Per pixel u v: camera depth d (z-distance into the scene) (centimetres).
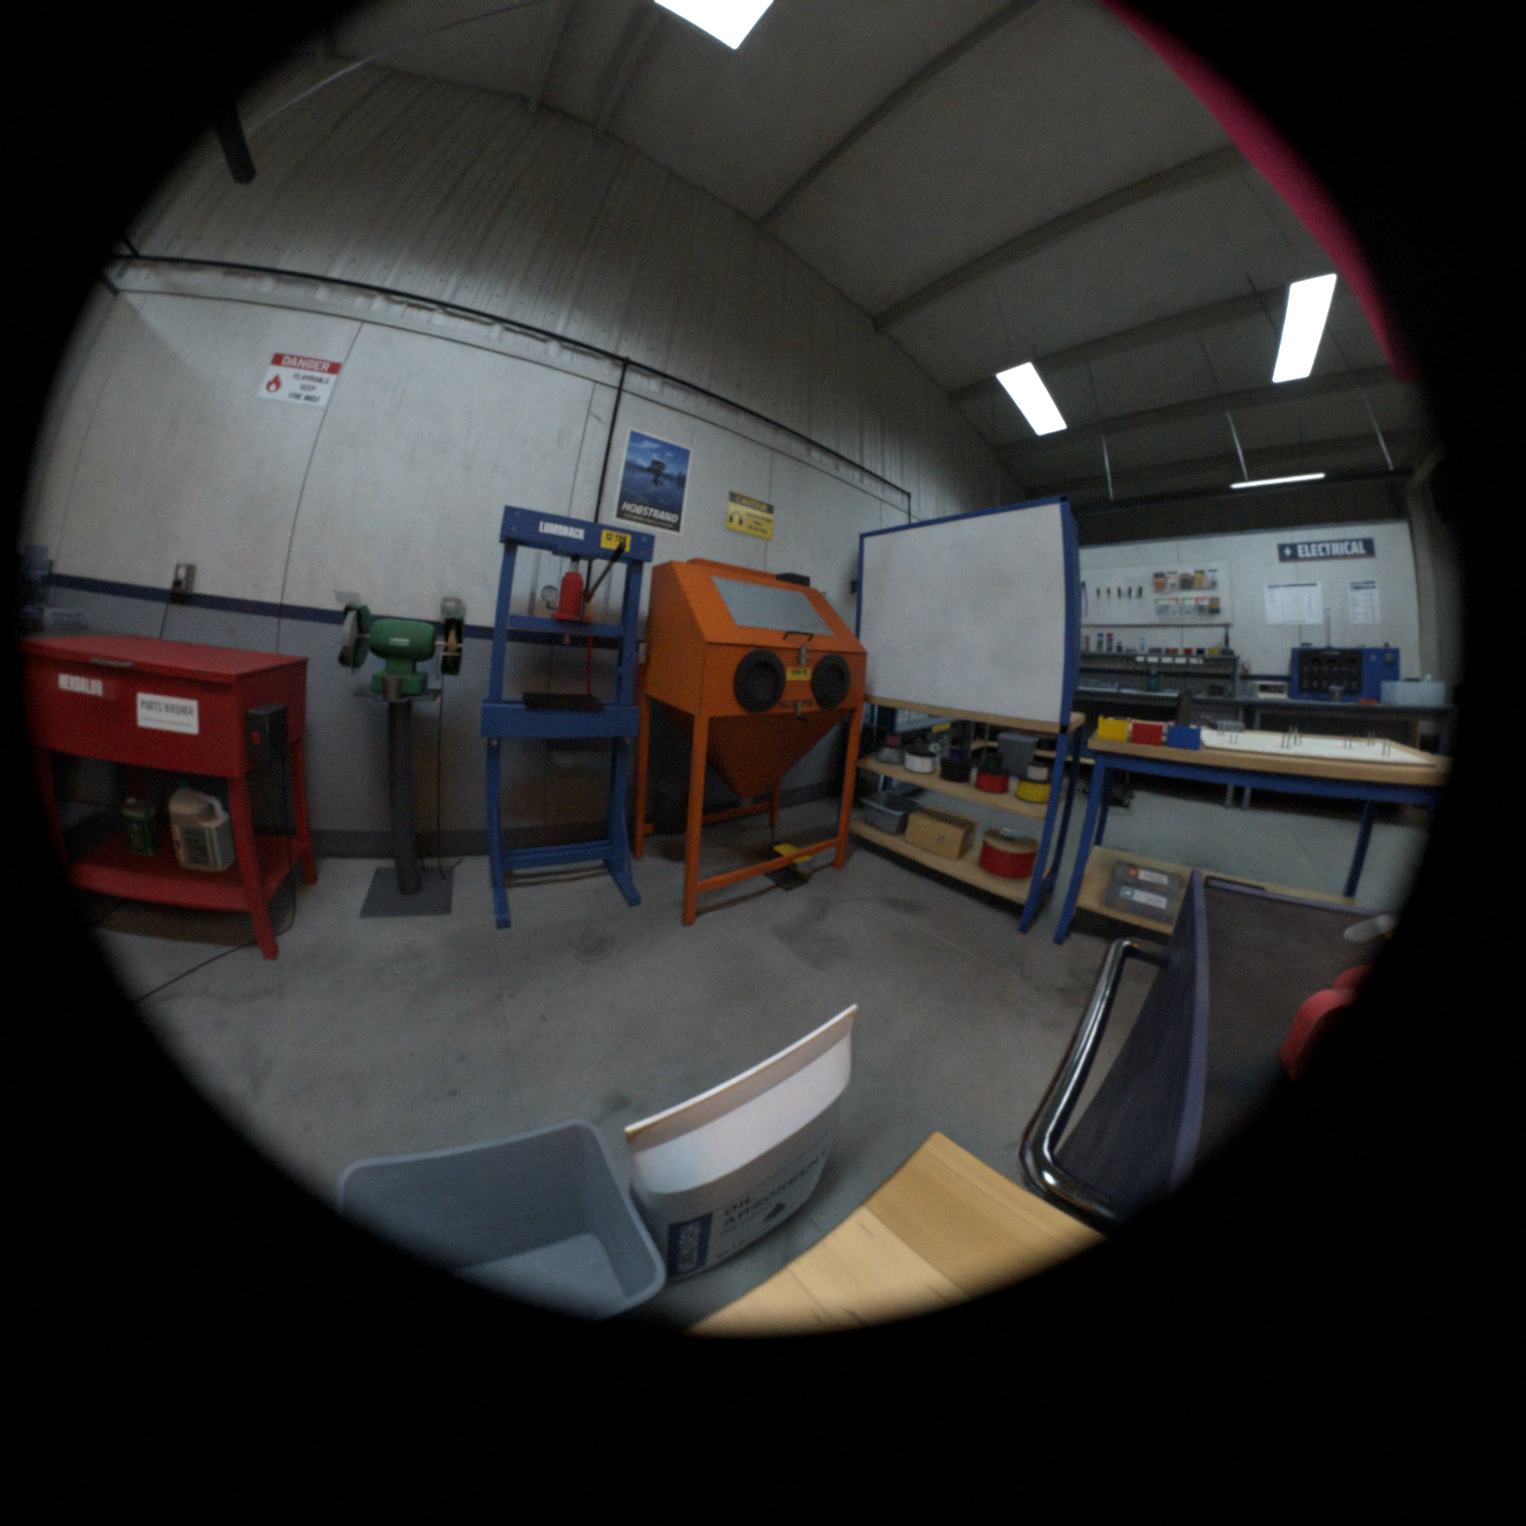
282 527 105.6
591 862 162.9
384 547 131.6
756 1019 84.9
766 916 136.8
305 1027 42.2
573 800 175.5
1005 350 323.2
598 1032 73.9
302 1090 28.0
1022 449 468.2
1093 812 106.3
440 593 145.5
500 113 132.0
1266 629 196.4
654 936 119.0
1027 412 283.5
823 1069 38.4
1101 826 142.3
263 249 79.9
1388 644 100.6
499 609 131.6
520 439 164.2
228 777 57.4
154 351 58.1
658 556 205.4
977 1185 6.3
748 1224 24.8
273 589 104.0
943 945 114.2
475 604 154.2
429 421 139.8
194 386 74.2
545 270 164.5
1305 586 167.9
